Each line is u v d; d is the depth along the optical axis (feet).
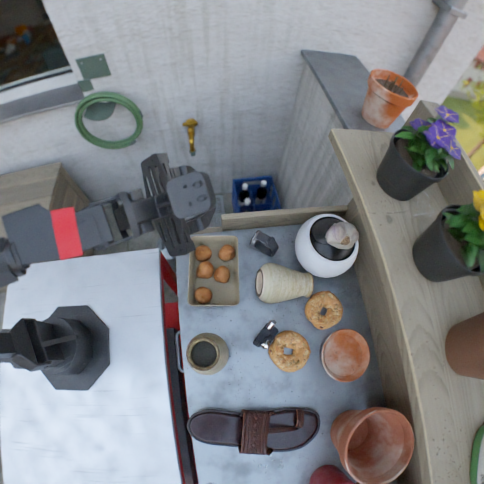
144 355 1.732
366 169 1.185
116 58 2.536
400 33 2.539
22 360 1.114
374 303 1.836
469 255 0.734
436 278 0.915
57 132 3.300
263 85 3.301
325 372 1.757
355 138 1.274
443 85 3.298
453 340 0.809
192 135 3.624
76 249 0.805
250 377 1.720
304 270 2.072
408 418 1.388
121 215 0.975
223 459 1.470
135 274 1.972
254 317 1.897
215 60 2.845
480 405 0.752
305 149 3.509
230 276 2.006
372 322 1.873
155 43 2.483
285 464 1.474
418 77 2.857
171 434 1.522
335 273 1.779
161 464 1.426
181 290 1.941
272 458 1.490
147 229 0.980
